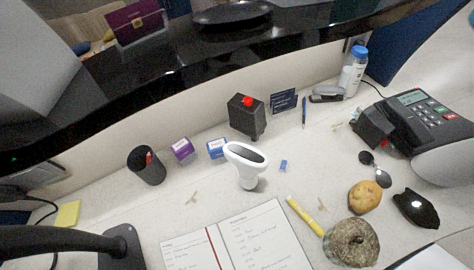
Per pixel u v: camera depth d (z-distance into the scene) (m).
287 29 0.276
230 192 0.470
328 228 0.381
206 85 0.471
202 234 0.410
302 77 0.593
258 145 0.536
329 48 0.537
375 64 0.595
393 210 0.372
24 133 0.227
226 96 0.526
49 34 0.271
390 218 0.363
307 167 0.477
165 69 0.248
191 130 0.566
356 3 0.333
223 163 0.519
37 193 0.463
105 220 0.459
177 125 0.528
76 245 0.285
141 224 0.446
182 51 0.271
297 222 0.403
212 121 0.576
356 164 0.456
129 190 0.507
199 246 0.394
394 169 0.426
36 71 0.241
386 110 0.464
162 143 0.554
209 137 0.575
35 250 0.236
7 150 0.210
